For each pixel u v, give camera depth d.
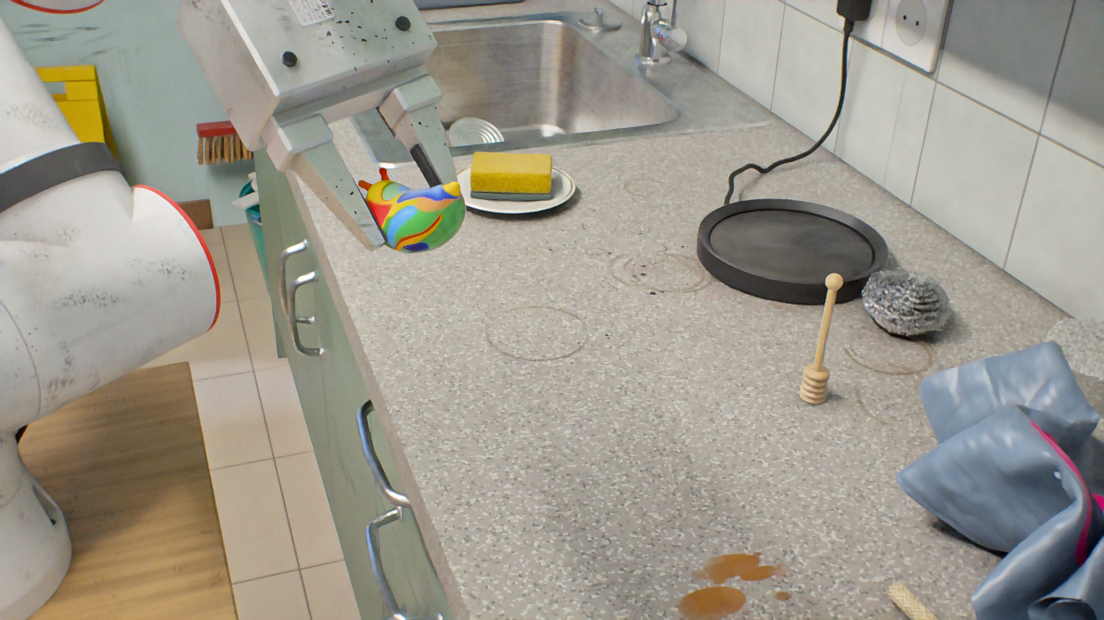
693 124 1.382
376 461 0.968
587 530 0.738
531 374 0.897
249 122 0.438
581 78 1.727
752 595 0.690
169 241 0.744
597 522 0.745
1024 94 1.010
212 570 0.746
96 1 0.566
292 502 2.127
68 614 0.709
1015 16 1.006
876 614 0.679
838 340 0.953
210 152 2.934
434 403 0.859
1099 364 0.828
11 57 0.734
